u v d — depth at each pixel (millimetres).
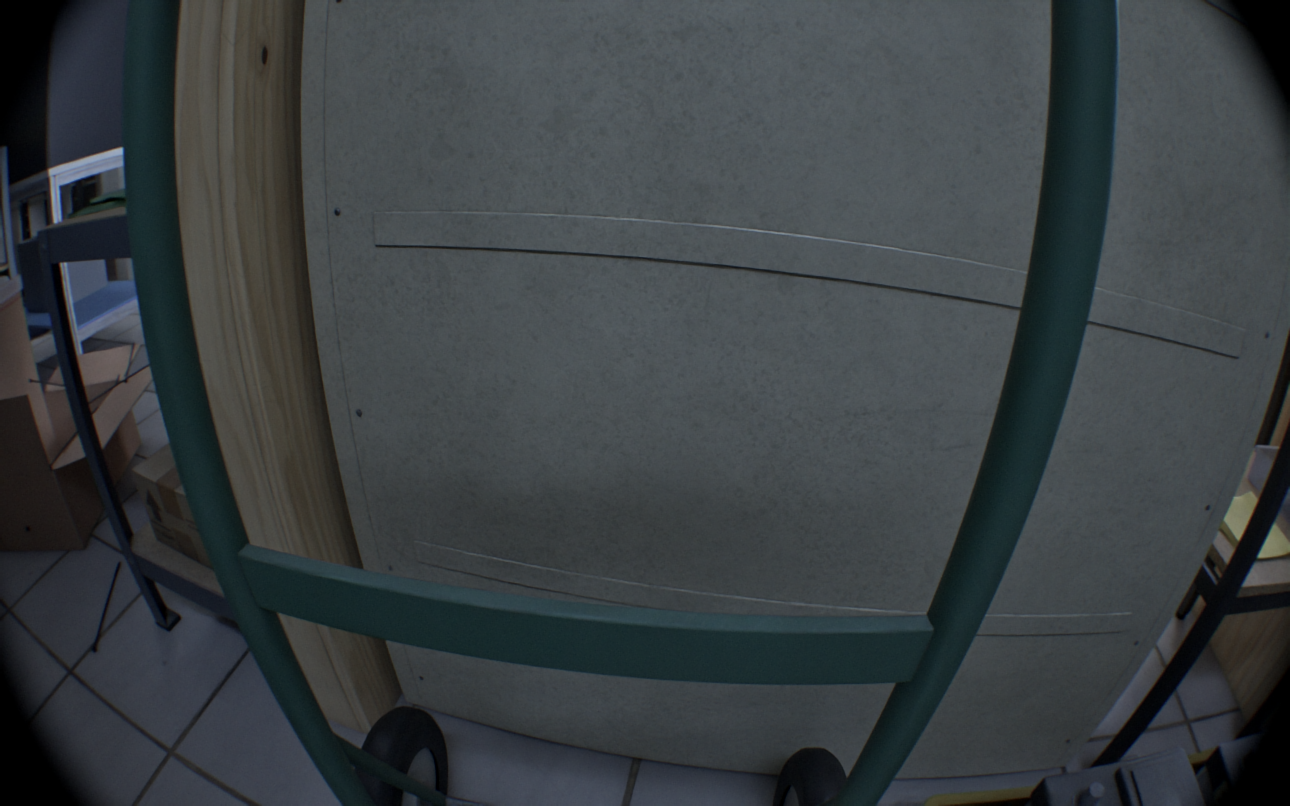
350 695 656
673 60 390
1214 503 434
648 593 577
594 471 533
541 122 422
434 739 589
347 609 252
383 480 583
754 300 451
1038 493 469
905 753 264
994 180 380
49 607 712
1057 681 554
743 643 239
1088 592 501
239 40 359
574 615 240
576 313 478
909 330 438
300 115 465
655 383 491
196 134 391
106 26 1151
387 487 586
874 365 454
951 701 585
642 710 659
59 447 1150
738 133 404
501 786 659
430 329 506
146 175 170
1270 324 354
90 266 1697
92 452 624
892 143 386
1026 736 599
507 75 411
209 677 715
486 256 471
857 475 493
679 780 687
